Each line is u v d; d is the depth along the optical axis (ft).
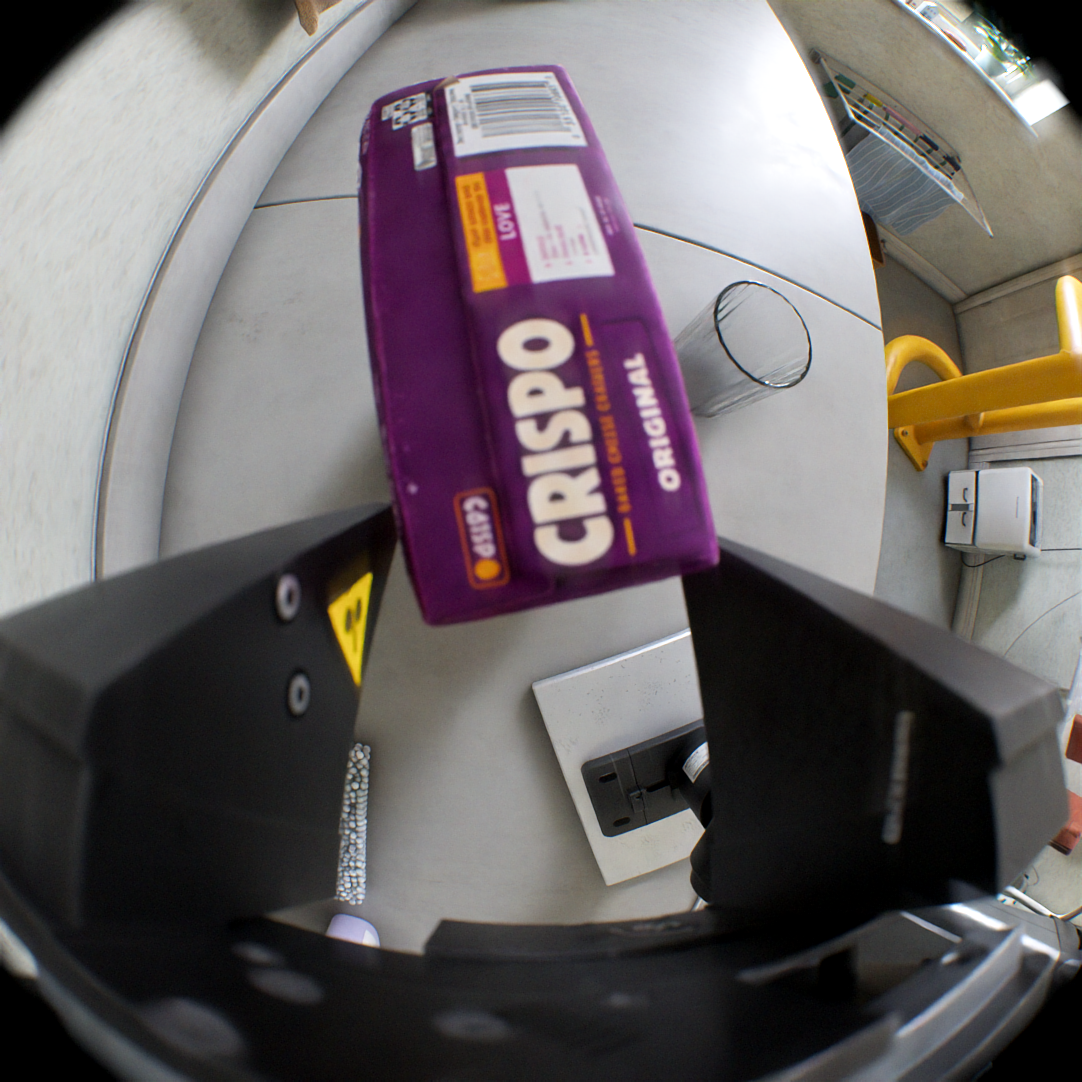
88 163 0.219
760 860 0.181
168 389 0.796
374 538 0.293
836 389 1.029
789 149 0.979
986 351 3.862
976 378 1.666
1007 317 3.228
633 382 0.273
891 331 4.246
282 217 0.856
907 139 1.650
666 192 0.953
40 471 0.439
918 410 2.274
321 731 0.202
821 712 0.168
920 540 4.428
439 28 0.817
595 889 1.049
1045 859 1.440
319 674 0.203
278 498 0.915
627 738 0.987
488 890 1.018
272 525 0.917
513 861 1.018
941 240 3.251
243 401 0.889
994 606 3.842
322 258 0.883
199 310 0.814
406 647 0.962
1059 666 2.437
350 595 0.248
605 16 0.868
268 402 0.897
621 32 0.885
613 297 0.268
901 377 4.287
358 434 0.926
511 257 0.262
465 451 0.273
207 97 0.400
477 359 0.266
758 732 0.218
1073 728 1.615
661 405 0.275
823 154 0.993
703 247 0.980
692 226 0.966
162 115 0.316
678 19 0.892
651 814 0.974
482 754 0.992
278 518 0.917
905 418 2.446
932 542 4.460
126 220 0.433
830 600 0.188
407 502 0.277
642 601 1.005
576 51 0.883
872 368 1.040
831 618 0.173
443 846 0.998
